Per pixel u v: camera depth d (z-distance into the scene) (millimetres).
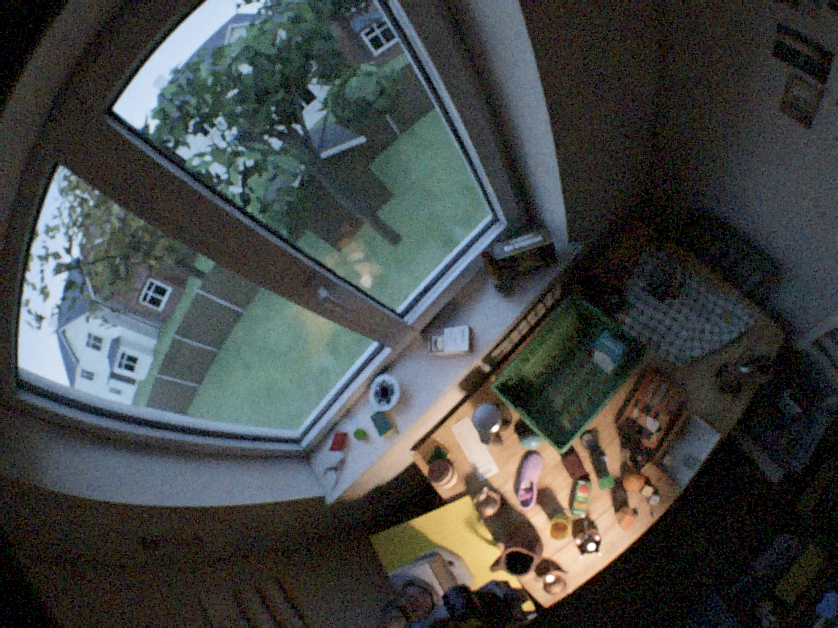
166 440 495
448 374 903
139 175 227
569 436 926
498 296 932
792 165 461
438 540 928
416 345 976
